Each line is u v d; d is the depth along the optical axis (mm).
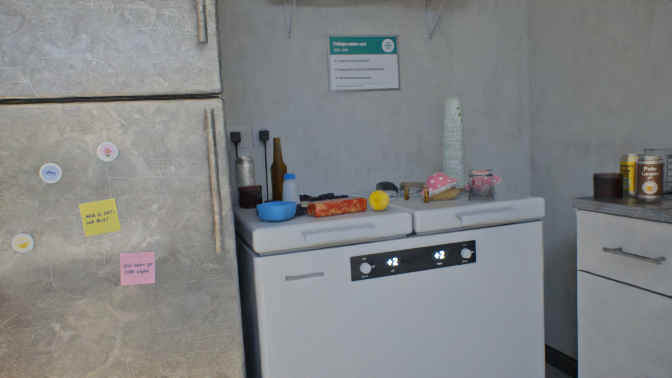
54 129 1148
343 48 2092
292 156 2066
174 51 1216
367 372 1461
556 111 2251
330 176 2124
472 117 2320
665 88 1762
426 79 2231
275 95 2025
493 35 2321
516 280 1603
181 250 1257
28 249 1142
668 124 1763
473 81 2307
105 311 1212
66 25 1139
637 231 1365
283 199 1695
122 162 1198
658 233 1308
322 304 1401
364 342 1451
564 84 2194
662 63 1765
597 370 1537
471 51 2291
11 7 1103
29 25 1116
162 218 1237
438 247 1500
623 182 1520
